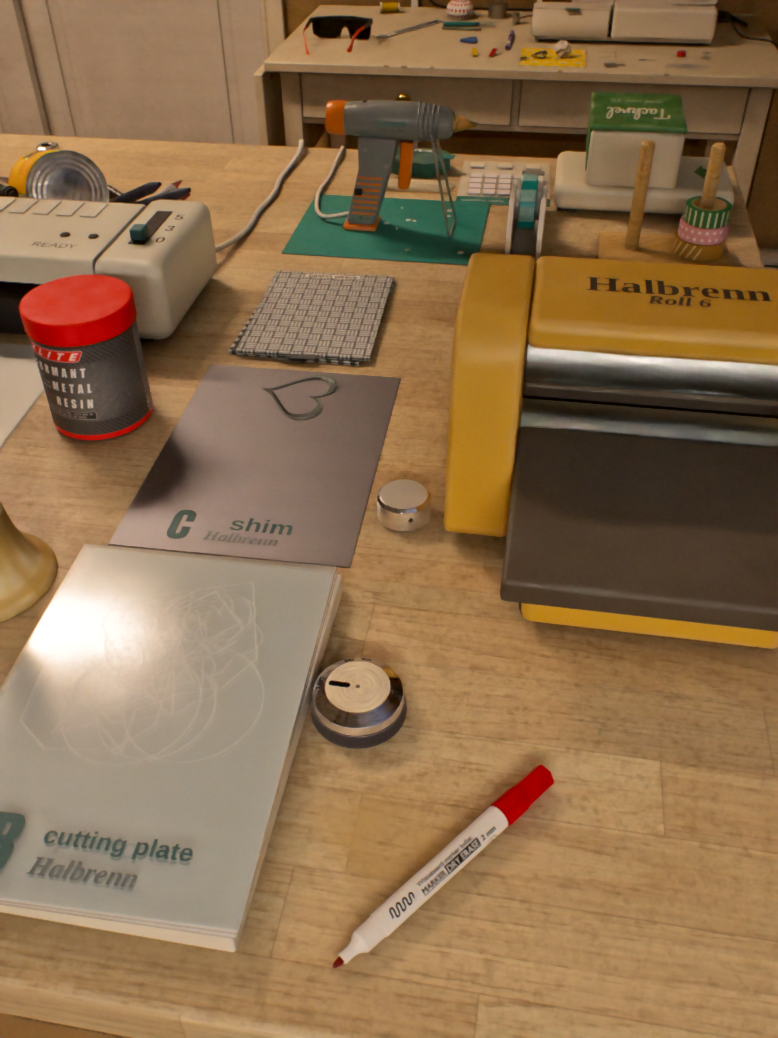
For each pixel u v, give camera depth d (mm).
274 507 618
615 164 940
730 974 384
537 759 465
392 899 400
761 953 390
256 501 623
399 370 749
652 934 397
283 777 449
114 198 943
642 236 907
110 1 2625
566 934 398
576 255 905
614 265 564
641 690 497
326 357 758
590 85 1988
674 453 554
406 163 910
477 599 551
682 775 457
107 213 819
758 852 425
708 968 386
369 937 389
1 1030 1115
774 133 2483
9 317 784
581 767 461
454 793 451
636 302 527
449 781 456
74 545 594
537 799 448
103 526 607
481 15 2337
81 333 622
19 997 392
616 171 944
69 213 817
